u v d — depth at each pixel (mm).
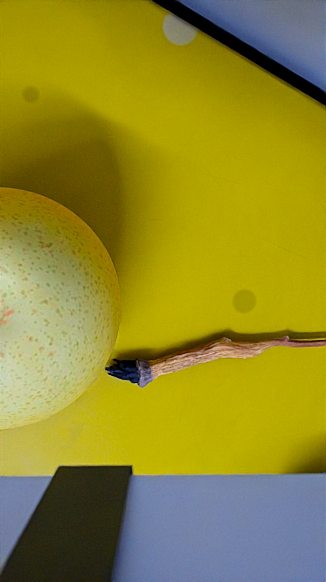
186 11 280
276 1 229
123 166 269
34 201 216
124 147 268
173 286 280
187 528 57
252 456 299
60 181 265
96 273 212
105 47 260
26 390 197
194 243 279
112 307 219
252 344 285
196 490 65
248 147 277
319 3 215
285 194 283
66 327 198
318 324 295
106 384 282
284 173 281
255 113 275
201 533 56
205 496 64
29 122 260
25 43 255
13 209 207
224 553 53
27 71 257
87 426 283
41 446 281
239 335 289
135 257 276
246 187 279
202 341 287
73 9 256
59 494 61
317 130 281
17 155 261
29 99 258
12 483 68
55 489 63
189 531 56
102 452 286
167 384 287
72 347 201
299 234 287
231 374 291
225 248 282
